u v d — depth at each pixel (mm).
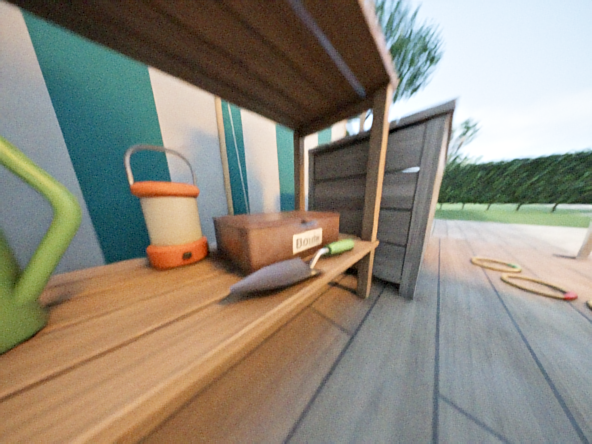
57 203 129
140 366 109
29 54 328
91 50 381
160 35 232
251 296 187
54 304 180
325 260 296
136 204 470
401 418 210
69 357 116
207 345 124
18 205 337
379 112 350
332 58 274
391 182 443
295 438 193
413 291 448
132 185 238
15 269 128
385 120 346
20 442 75
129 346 124
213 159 609
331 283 551
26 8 198
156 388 96
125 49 253
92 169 405
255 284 180
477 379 254
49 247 130
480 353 297
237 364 282
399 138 411
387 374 263
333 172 578
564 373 261
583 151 2687
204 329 140
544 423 204
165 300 182
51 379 102
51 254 132
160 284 217
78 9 200
